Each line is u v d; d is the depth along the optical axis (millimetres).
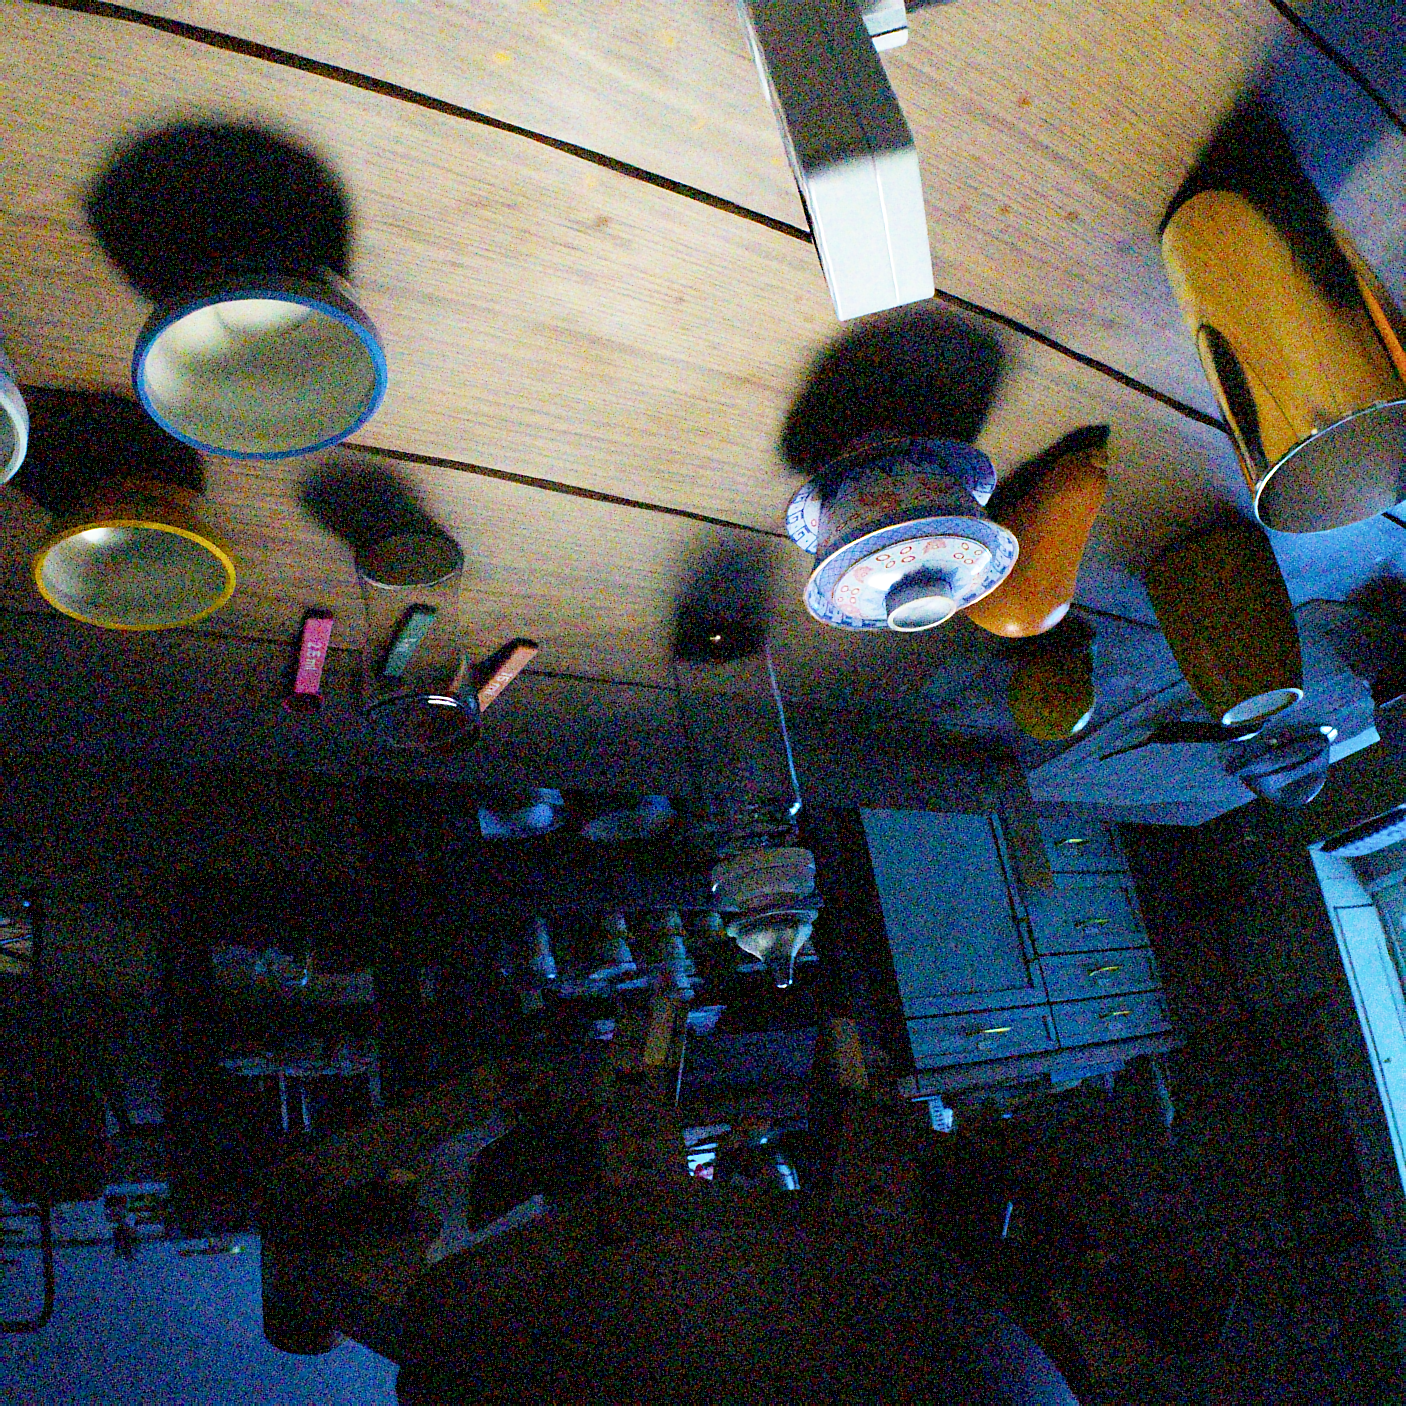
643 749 876
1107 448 604
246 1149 3076
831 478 544
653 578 651
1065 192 427
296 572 578
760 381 510
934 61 362
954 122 389
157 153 336
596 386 493
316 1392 6151
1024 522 612
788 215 420
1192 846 3794
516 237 407
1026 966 3240
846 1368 84
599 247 419
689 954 2821
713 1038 2591
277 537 547
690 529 612
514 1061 188
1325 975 3412
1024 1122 4434
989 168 411
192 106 324
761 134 382
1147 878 4028
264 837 3115
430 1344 119
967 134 395
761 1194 161
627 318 458
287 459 496
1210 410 584
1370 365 369
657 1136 161
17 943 3626
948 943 3102
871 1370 85
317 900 3496
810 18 262
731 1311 91
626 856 3096
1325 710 1093
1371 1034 3316
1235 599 691
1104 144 406
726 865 666
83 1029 4932
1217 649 695
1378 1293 3160
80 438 451
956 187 419
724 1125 2469
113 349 411
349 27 312
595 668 740
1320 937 3440
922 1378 85
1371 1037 3314
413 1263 142
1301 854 3526
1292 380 384
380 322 432
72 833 2853
